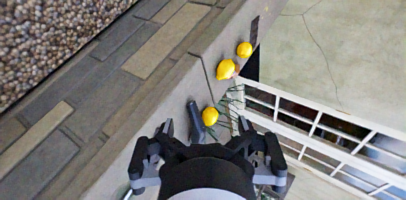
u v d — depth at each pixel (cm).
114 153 45.8
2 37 58.7
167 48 67.6
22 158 54.6
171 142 21.0
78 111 60.1
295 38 121.4
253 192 14.5
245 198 12.9
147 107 51.3
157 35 73.0
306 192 296.7
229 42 68.0
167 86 54.0
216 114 67.7
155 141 23.2
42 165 51.4
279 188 17.8
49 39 67.7
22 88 66.5
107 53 73.1
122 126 49.6
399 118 121.8
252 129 23.3
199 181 13.2
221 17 66.3
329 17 101.9
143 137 22.9
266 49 140.6
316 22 107.3
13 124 62.0
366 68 110.4
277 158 18.6
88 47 78.4
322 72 128.1
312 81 138.0
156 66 64.3
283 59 138.5
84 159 50.1
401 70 101.6
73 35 73.0
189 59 58.1
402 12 85.1
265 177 17.8
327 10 100.1
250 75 171.4
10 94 64.6
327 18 102.8
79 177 44.2
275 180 17.7
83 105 61.2
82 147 53.0
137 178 18.2
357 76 116.7
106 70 68.4
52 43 68.7
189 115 60.7
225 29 63.1
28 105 67.4
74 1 69.6
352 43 104.9
